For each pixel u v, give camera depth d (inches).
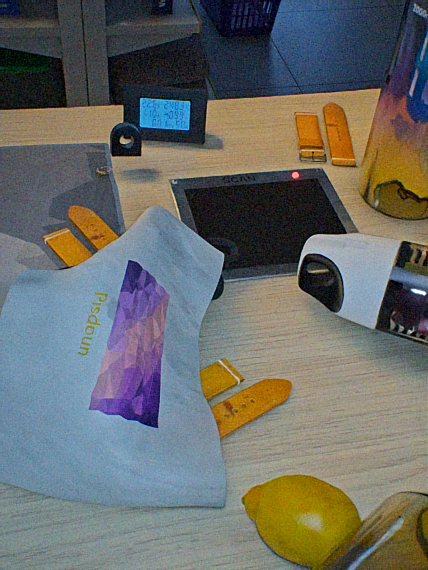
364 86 109.54
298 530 16.64
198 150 30.26
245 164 29.74
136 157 29.61
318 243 22.49
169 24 81.48
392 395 21.61
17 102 89.98
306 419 20.78
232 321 23.35
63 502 18.53
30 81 93.72
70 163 28.96
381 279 21.54
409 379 22.09
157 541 17.94
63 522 18.16
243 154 30.25
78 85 83.95
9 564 17.38
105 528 18.10
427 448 20.37
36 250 25.16
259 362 22.18
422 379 22.12
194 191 27.94
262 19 123.35
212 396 20.91
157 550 17.78
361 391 21.63
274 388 21.25
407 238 26.91
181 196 27.75
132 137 28.45
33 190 27.56
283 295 24.35
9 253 24.97
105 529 18.08
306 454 19.95
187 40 92.20
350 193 28.72
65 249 24.96
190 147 30.38
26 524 18.08
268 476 19.39
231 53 114.69
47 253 25.08
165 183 28.48
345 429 20.62
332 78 110.80
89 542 17.83
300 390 21.51
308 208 27.60
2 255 24.87
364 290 21.72
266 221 26.89
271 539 17.06
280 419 20.72
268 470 19.52
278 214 27.23
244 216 27.02
